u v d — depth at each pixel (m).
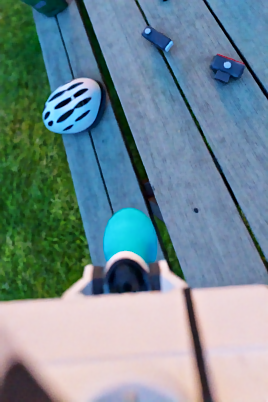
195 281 0.388
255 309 0.128
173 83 0.496
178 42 0.518
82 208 0.784
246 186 0.399
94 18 0.625
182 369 0.103
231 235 0.388
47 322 0.128
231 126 0.433
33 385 0.055
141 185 0.754
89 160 0.822
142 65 0.534
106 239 0.221
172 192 0.438
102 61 1.417
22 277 1.225
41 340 0.118
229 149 0.424
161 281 0.171
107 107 0.854
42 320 0.129
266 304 0.130
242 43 0.467
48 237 1.230
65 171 1.289
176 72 0.500
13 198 1.377
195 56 0.495
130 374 0.089
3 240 1.322
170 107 0.484
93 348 0.112
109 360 0.108
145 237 0.214
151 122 0.490
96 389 0.087
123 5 0.602
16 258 1.266
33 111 1.505
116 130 0.816
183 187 0.434
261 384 0.096
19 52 1.695
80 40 0.988
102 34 0.600
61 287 1.139
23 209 1.332
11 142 1.495
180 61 0.504
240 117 0.431
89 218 0.766
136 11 0.582
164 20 0.546
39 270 1.203
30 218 1.299
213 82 0.466
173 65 0.507
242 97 0.440
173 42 0.522
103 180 0.792
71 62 0.973
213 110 0.452
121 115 1.261
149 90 0.511
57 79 0.975
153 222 0.704
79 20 1.021
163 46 0.486
